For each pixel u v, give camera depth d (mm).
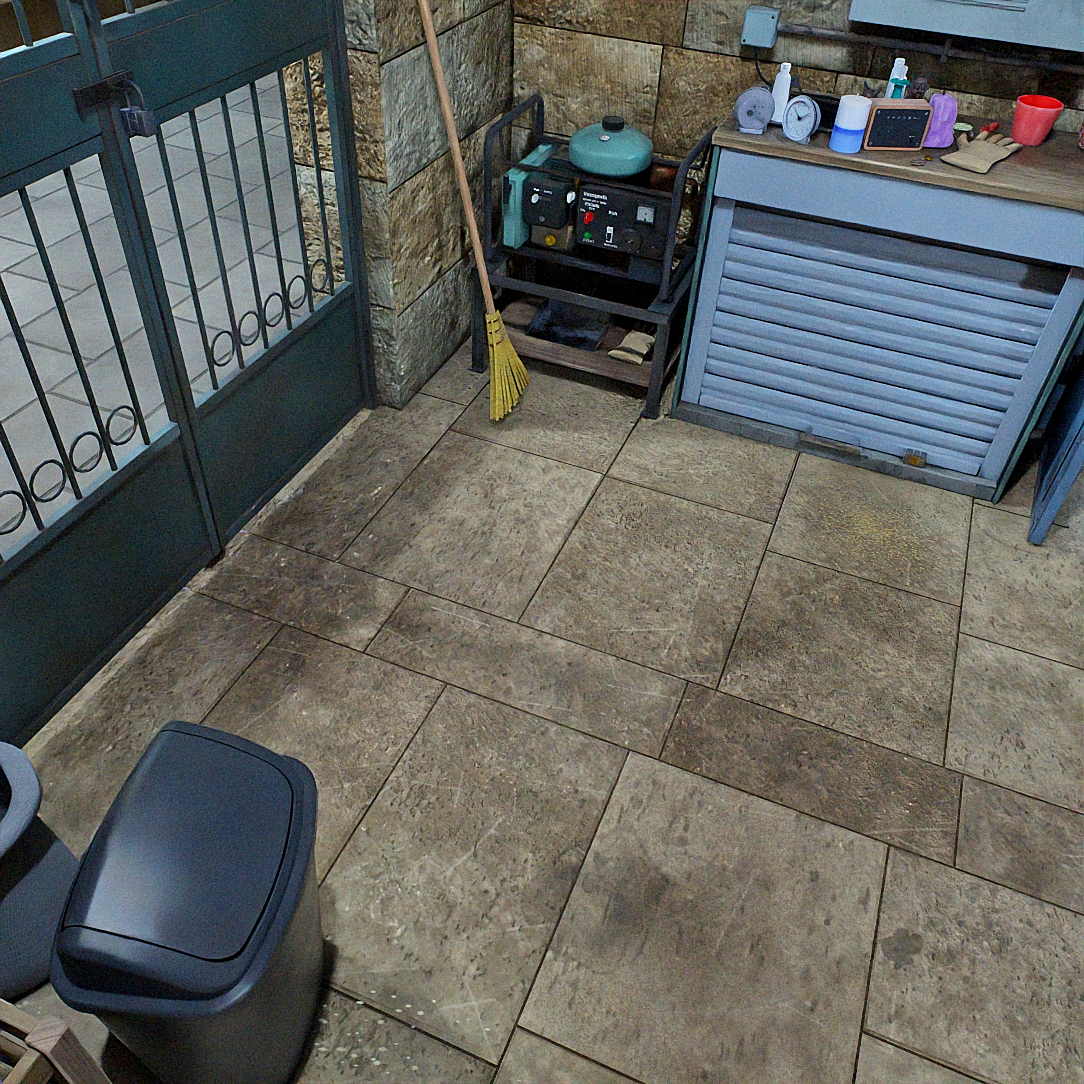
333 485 2682
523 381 3028
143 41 1716
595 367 3010
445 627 2299
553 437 2895
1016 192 2215
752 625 2345
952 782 2028
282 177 4281
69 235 3766
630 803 1957
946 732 2132
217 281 3538
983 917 1806
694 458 2845
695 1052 1606
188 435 2158
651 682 2198
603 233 2729
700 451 2873
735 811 1954
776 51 2668
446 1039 1608
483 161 2996
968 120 2545
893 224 2378
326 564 2444
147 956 1135
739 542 2572
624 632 2310
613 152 2661
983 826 1952
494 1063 1584
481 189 3042
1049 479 2578
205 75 1883
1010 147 2347
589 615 2348
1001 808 1985
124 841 1194
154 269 1906
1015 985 1713
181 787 1268
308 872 1321
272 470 2550
